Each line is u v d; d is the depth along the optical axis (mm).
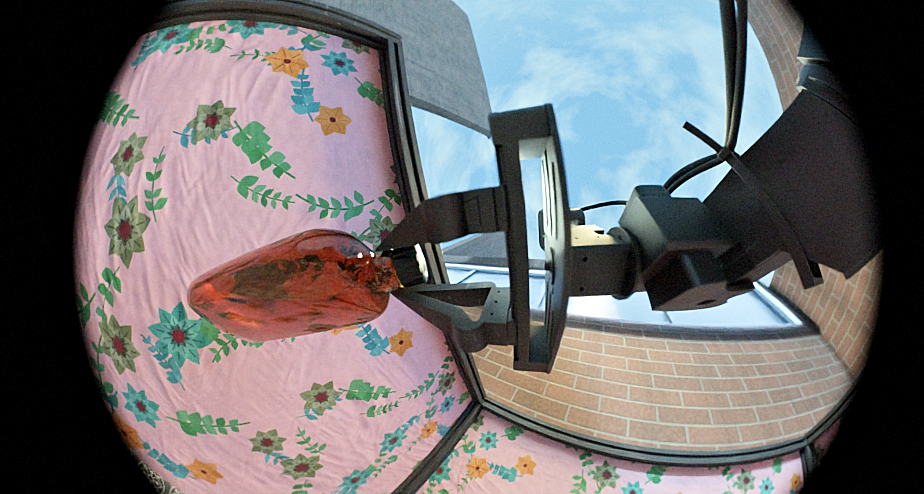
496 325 83
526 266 69
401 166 271
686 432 181
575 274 70
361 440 188
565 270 52
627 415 343
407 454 257
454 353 403
